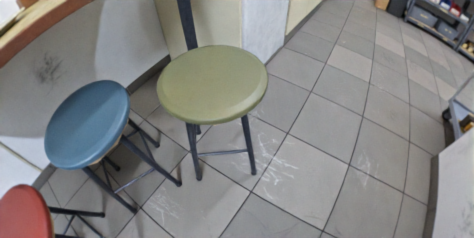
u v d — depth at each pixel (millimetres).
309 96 1066
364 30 1606
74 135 387
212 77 488
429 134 871
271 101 1049
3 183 498
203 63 525
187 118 421
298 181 778
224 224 682
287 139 904
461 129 703
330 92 1085
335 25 1626
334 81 1142
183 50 1114
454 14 1326
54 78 648
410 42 1551
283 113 998
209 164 839
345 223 651
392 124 931
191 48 637
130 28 898
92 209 688
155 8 964
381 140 873
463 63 1423
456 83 1175
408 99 1047
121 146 894
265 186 772
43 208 277
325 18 1712
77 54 707
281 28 1151
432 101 1035
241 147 886
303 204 717
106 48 832
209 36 905
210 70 505
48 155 354
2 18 333
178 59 542
